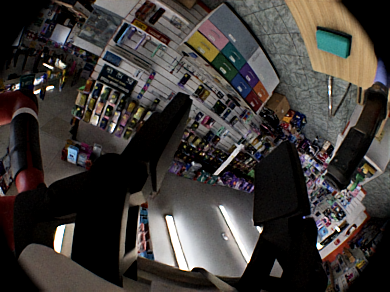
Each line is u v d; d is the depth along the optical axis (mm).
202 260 1029
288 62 1218
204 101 2029
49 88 1756
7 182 376
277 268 1381
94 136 1747
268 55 1417
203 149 2398
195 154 2384
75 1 718
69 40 2592
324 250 1874
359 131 81
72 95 2358
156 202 1359
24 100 146
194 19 1217
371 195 943
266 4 618
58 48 2520
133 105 1545
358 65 109
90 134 1701
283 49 1075
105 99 1360
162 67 1542
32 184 106
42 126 1197
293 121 2217
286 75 1508
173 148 56
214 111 2044
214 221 1688
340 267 911
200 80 1796
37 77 1332
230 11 930
